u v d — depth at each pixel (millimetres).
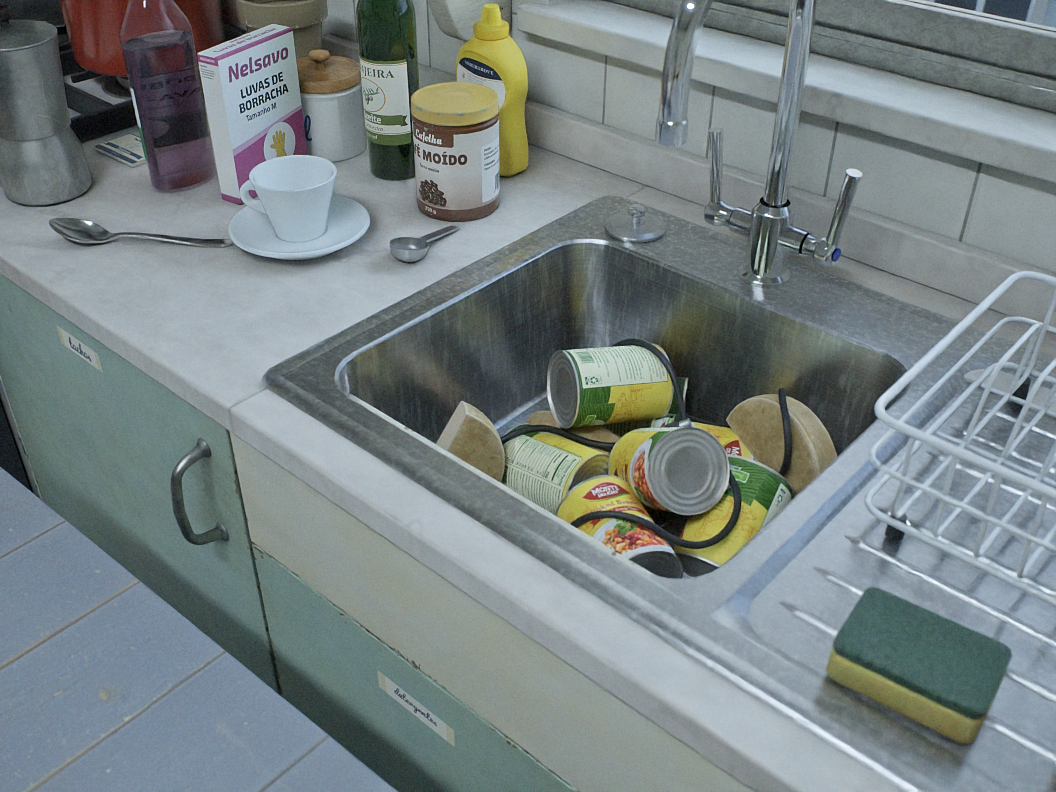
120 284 1097
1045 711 679
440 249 1158
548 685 810
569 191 1275
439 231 1175
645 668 701
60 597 863
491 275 1109
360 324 1029
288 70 1241
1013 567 781
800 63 971
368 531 898
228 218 1216
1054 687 694
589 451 1013
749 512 944
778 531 802
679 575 920
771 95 1117
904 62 1096
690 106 1221
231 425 941
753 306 1073
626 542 895
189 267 1125
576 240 1174
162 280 1103
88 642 825
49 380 1280
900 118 1035
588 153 1325
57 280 1103
